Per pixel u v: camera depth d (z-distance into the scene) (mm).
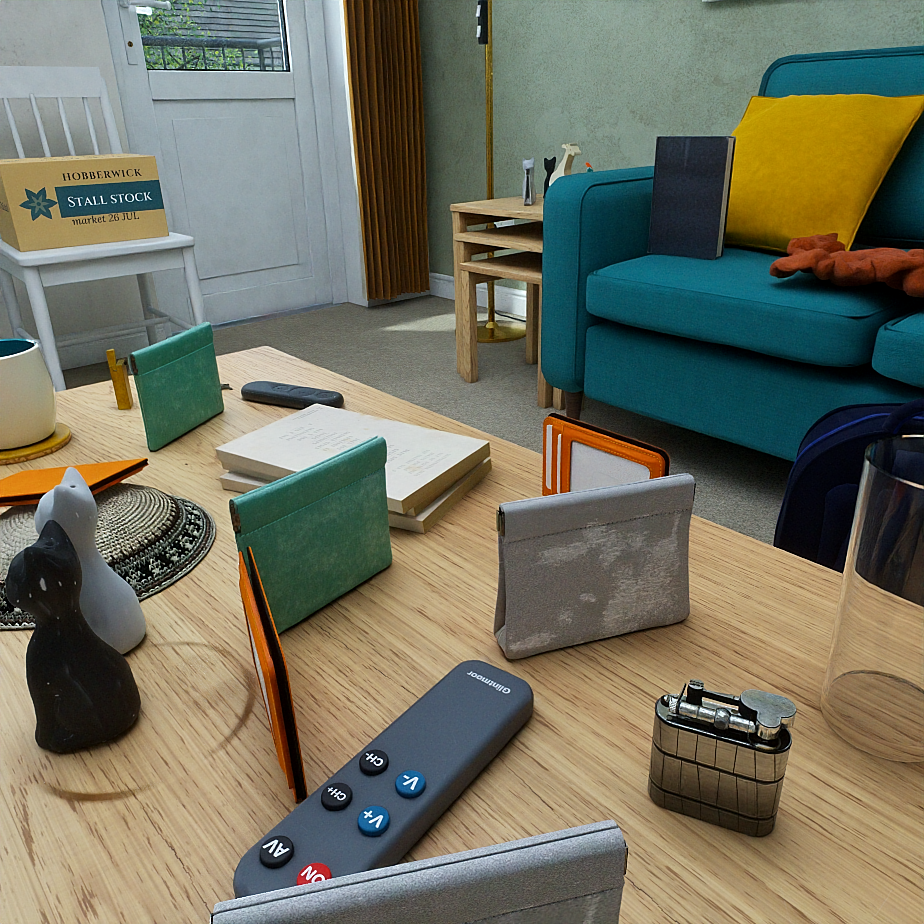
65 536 379
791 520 941
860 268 1263
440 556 555
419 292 3263
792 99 1712
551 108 2674
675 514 449
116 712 393
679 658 446
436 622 483
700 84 2249
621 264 1635
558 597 442
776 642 457
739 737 323
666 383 1609
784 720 317
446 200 3214
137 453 740
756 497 1597
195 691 431
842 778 364
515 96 2778
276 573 457
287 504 453
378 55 2827
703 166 1553
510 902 224
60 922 308
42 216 1879
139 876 326
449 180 3165
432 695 398
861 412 920
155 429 736
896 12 1836
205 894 318
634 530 444
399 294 3211
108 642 451
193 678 441
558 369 1798
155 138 2661
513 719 386
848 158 1560
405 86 2957
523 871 220
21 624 488
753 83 2134
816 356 1312
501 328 2788
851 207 1544
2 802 363
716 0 2125
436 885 215
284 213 3064
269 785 369
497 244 2074
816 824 342
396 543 573
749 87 2146
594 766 375
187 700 424
